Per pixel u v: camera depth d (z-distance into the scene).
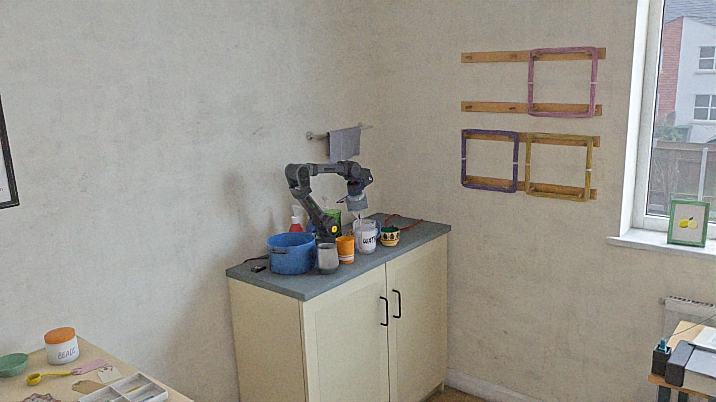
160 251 2.099
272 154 2.457
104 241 1.931
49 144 1.757
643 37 2.246
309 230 2.531
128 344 2.048
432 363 2.848
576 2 2.264
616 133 2.274
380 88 2.947
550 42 2.360
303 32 2.505
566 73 2.346
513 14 2.432
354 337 2.329
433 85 2.748
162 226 2.093
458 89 2.669
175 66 2.051
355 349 2.345
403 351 2.628
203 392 2.334
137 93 1.954
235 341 2.384
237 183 2.332
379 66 2.922
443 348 2.917
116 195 1.942
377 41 2.897
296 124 2.543
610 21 2.201
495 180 2.632
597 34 2.240
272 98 2.417
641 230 2.422
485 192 2.695
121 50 1.892
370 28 2.846
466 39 2.591
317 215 2.315
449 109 2.721
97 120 1.861
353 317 2.307
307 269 2.240
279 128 2.469
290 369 2.190
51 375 1.649
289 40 2.449
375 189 3.044
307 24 2.517
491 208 2.693
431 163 2.850
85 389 1.569
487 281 2.792
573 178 2.420
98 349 1.789
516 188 2.551
